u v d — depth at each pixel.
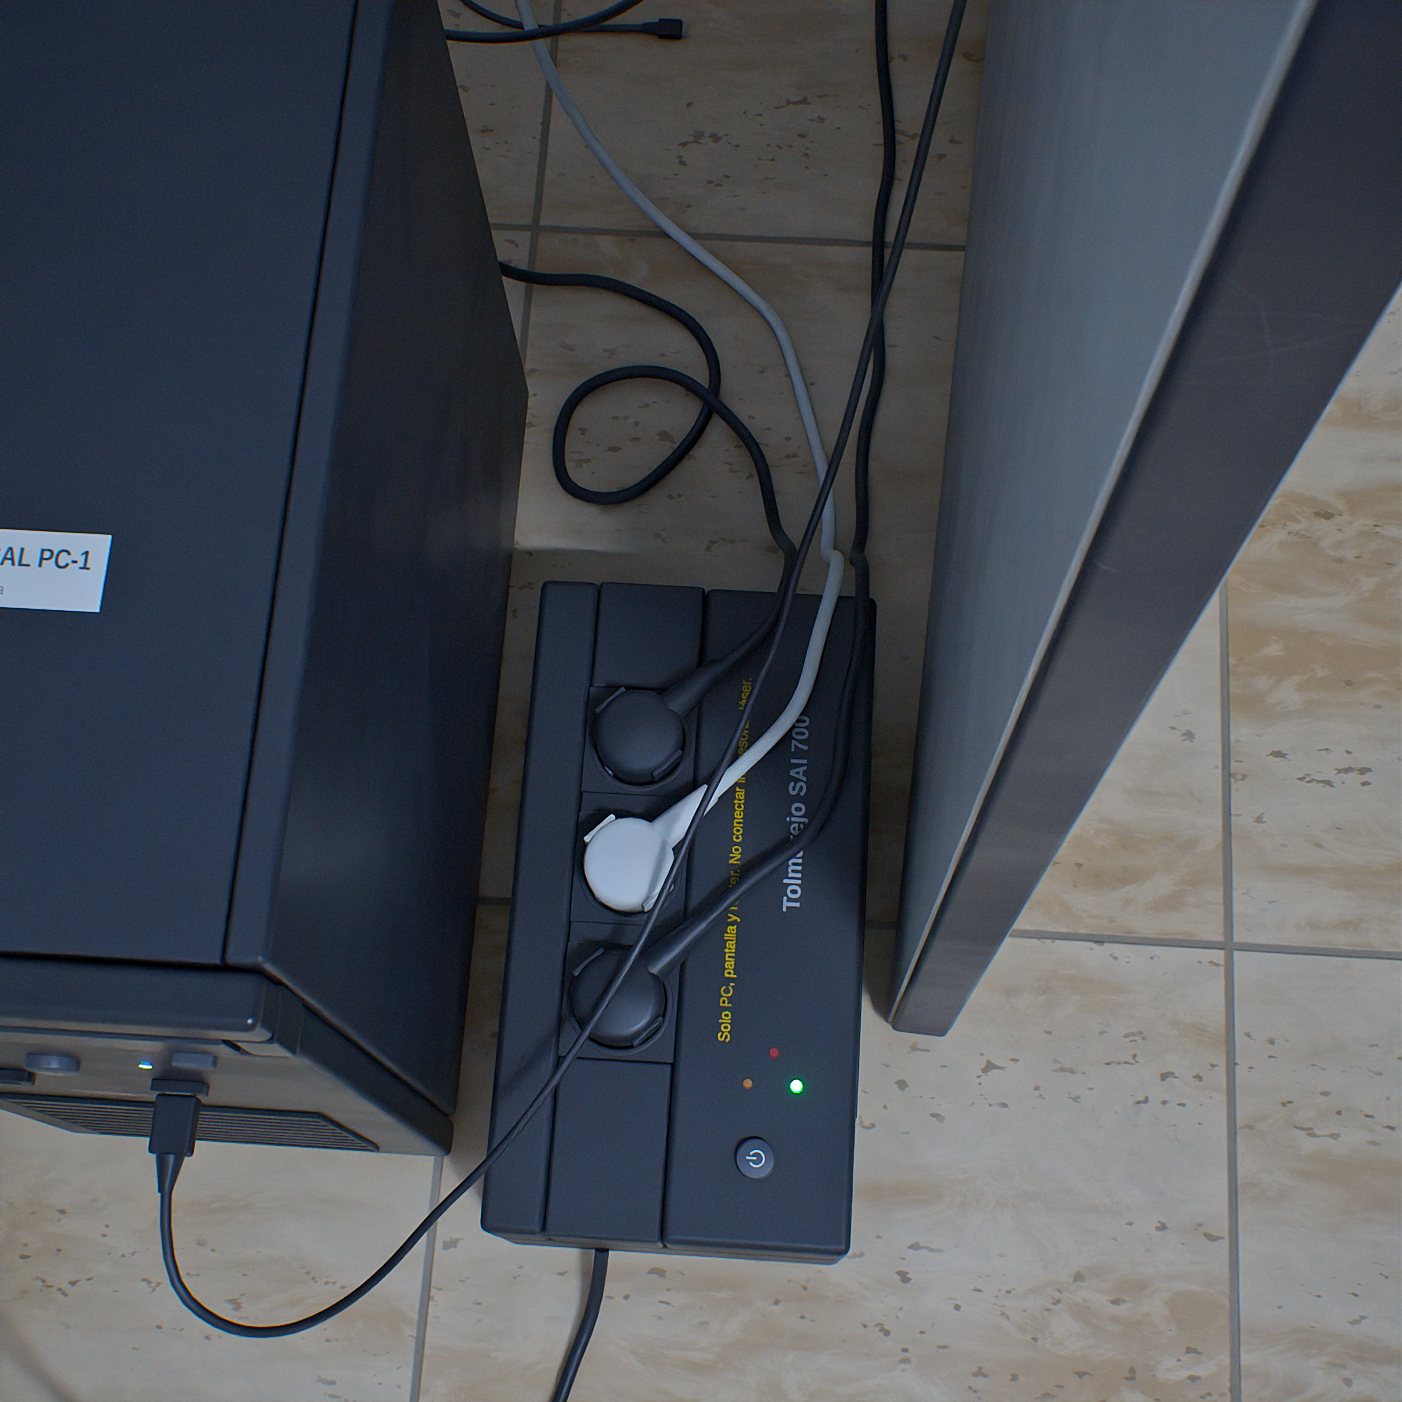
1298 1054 0.898
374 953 0.684
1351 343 0.279
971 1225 0.878
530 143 1.052
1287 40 0.225
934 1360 0.861
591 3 1.079
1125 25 0.389
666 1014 0.809
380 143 0.625
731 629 0.859
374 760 0.667
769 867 0.816
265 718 0.561
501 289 0.885
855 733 0.844
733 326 1.017
